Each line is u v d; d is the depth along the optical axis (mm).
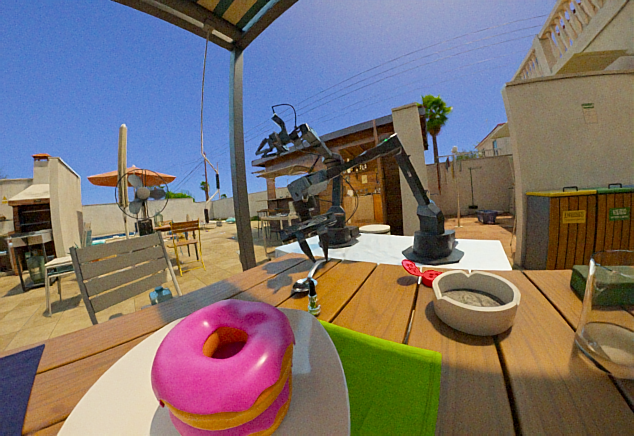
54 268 927
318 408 94
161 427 69
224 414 56
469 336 148
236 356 81
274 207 5398
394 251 660
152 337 134
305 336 169
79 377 81
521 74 2983
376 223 5345
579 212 783
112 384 74
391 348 160
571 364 68
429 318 195
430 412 86
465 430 66
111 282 465
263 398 68
